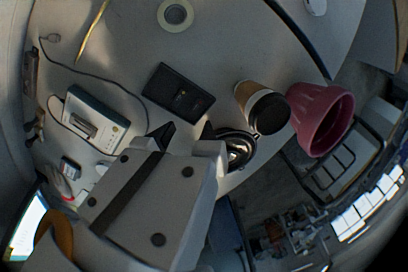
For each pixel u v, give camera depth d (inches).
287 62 9.72
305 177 23.27
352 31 8.20
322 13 7.26
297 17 8.20
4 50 5.18
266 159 14.26
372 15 10.90
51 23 7.38
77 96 8.86
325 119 8.95
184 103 10.43
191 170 2.54
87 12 7.56
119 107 10.64
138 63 9.36
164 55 9.25
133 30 8.44
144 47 8.95
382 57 12.87
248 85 8.52
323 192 112.00
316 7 7.11
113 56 9.04
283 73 10.09
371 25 12.59
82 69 9.20
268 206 89.02
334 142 7.47
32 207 7.57
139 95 10.32
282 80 10.33
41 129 11.07
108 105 10.53
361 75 42.68
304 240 69.90
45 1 6.48
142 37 8.68
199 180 2.36
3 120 6.84
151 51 9.09
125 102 10.49
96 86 9.83
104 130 10.08
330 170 44.10
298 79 10.36
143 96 9.85
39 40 7.64
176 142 12.26
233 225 26.24
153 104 10.66
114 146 10.78
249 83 8.71
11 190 8.05
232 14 8.28
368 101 51.21
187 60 9.46
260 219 106.17
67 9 7.20
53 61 8.66
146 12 8.03
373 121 43.72
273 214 105.18
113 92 10.11
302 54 9.44
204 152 3.18
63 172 13.68
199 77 9.98
